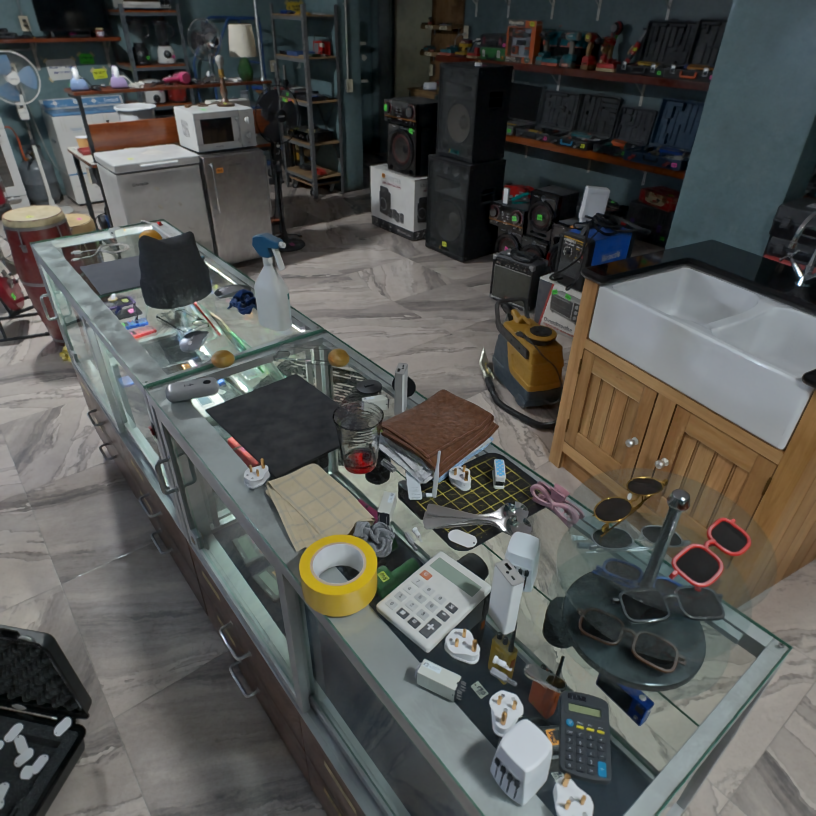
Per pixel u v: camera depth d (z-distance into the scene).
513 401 3.069
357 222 5.528
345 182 6.322
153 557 2.179
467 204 4.423
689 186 3.502
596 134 5.423
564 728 0.733
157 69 5.721
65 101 5.657
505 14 5.824
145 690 1.760
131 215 3.896
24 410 2.942
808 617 2.003
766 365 1.661
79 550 2.202
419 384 3.193
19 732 1.585
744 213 3.318
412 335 3.663
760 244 3.307
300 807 1.510
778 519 1.758
